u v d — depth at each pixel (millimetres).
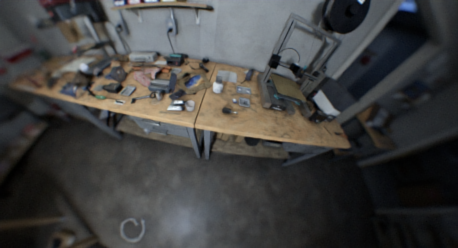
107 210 622
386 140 879
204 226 781
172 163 1091
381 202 1006
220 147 1142
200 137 1188
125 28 543
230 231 785
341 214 921
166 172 1018
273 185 1130
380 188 1200
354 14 216
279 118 567
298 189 1125
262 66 833
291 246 713
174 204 849
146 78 564
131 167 943
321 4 385
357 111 1043
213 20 575
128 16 499
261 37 641
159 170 1011
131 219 653
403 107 764
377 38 1124
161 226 698
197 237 708
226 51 760
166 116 443
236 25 594
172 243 631
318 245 700
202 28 621
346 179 1276
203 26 610
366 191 1150
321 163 1413
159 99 485
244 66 855
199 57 815
